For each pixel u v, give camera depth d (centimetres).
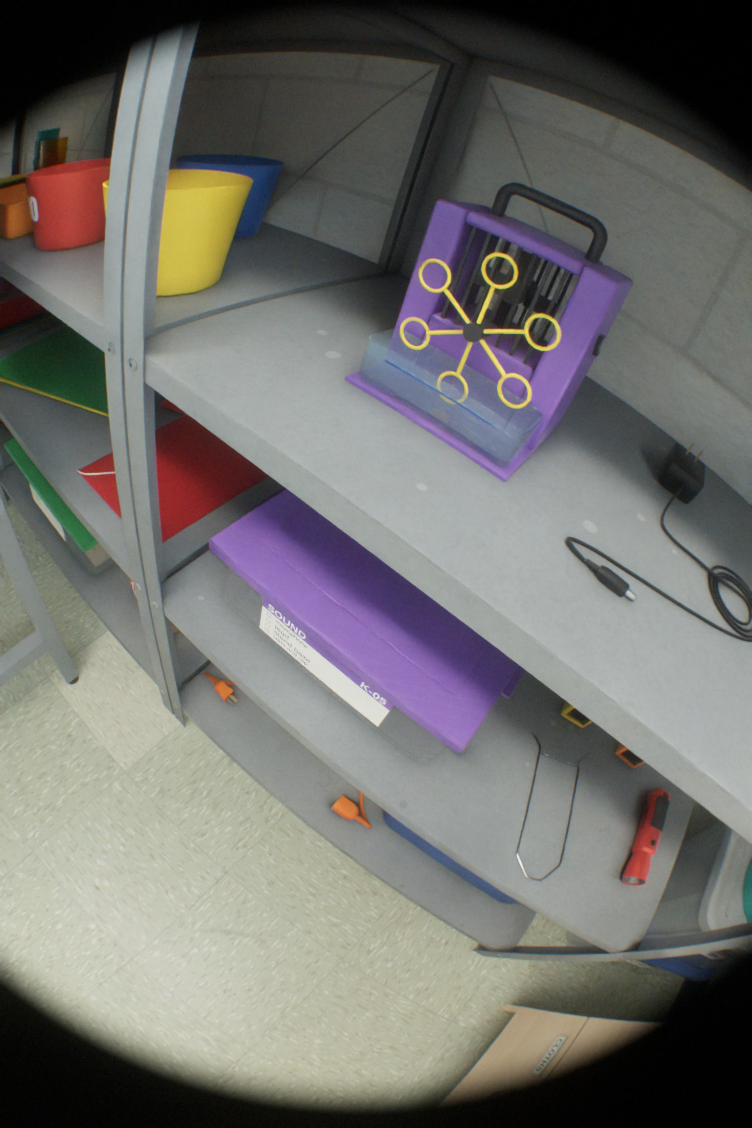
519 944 83.6
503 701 68.9
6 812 76.4
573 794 60.9
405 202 55.7
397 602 59.6
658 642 30.5
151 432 48.7
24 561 69.0
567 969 79.2
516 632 28.9
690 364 49.7
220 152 70.9
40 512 114.2
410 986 74.4
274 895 83.6
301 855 90.8
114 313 36.8
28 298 111.9
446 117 45.7
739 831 24.0
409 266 64.4
